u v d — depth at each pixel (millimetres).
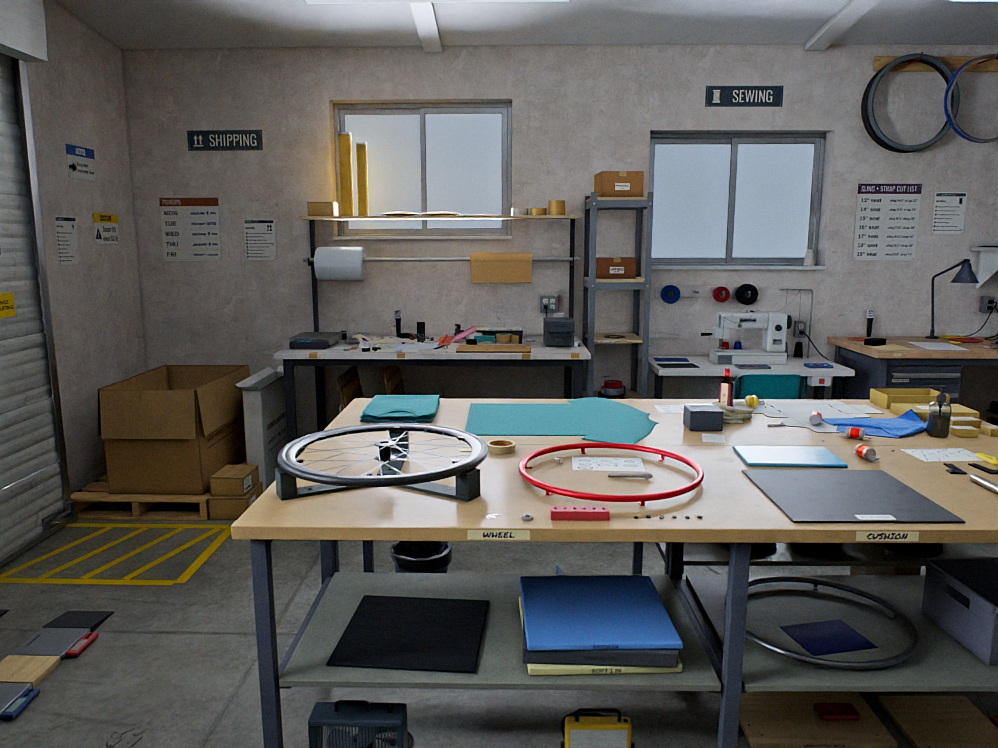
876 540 1784
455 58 4822
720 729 1950
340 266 4815
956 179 4889
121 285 4874
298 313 5138
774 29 4529
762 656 2040
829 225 4960
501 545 3846
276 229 5040
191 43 4755
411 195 5155
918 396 3039
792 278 5027
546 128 4888
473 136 5046
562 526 1807
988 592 2274
